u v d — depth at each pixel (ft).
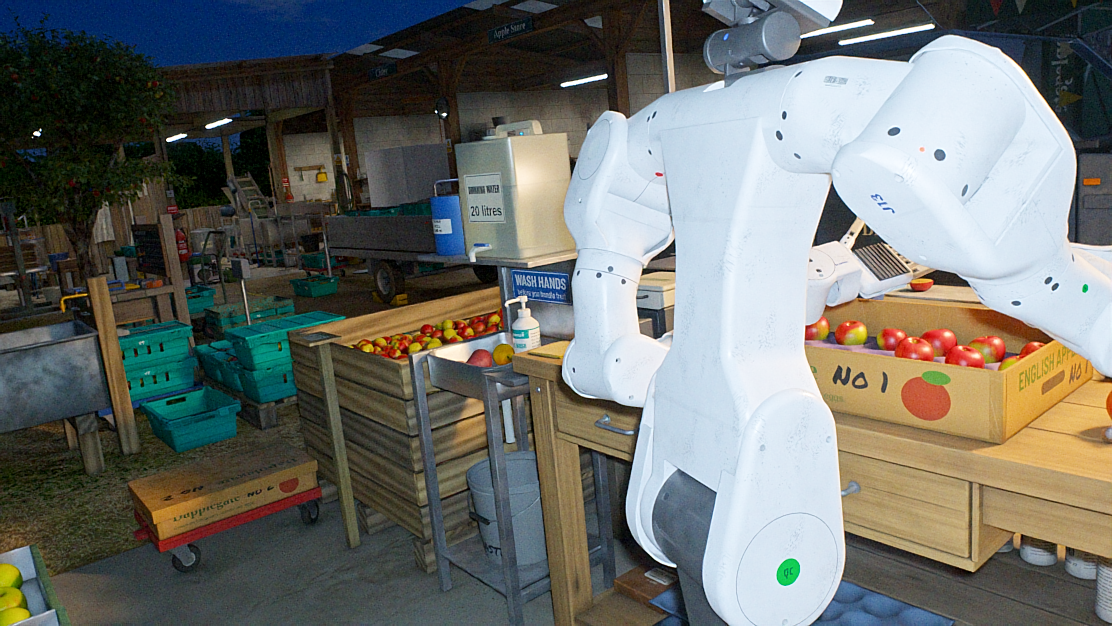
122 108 29.042
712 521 2.607
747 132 2.452
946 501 3.938
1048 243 2.095
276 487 9.927
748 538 2.534
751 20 2.653
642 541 3.104
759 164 2.442
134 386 15.643
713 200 2.645
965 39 2.031
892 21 30.183
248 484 9.673
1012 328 4.806
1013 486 3.549
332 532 10.148
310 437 10.953
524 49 42.662
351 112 48.268
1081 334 2.302
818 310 3.923
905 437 3.941
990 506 3.841
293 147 58.668
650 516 3.045
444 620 7.906
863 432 4.098
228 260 51.377
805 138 2.241
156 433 14.871
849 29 31.579
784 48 2.547
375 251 27.649
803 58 13.448
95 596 9.030
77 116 28.159
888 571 6.912
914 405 4.031
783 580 2.611
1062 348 4.143
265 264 47.109
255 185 48.942
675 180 2.872
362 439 9.546
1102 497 3.269
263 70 39.123
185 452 13.941
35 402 12.567
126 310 16.928
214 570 9.410
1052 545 6.683
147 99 30.703
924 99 1.997
